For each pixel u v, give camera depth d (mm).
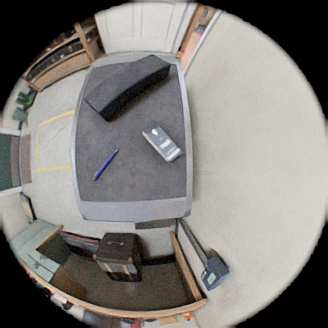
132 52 674
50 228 615
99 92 174
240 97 189
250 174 209
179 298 422
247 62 96
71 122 692
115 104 209
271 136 129
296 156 70
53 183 704
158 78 236
